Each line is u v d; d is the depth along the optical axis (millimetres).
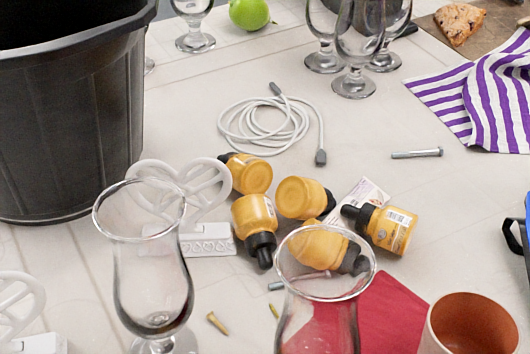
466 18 1125
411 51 1099
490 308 619
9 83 624
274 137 919
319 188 760
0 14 864
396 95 1003
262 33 1148
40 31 891
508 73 1020
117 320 695
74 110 680
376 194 817
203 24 1173
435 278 735
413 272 741
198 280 734
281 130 939
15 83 625
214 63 1075
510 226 787
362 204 799
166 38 1136
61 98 660
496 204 823
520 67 997
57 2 870
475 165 879
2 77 617
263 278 736
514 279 734
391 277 734
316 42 1124
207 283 731
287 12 1205
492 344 641
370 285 726
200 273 742
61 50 602
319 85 1025
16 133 671
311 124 950
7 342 630
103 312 703
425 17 1181
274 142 919
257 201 752
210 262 754
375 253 763
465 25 1116
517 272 741
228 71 1057
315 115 966
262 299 714
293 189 754
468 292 618
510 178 859
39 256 763
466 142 911
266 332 682
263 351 665
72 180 748
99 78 677
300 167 878
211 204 730
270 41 1127
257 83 1030
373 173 868
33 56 592
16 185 730
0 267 751
